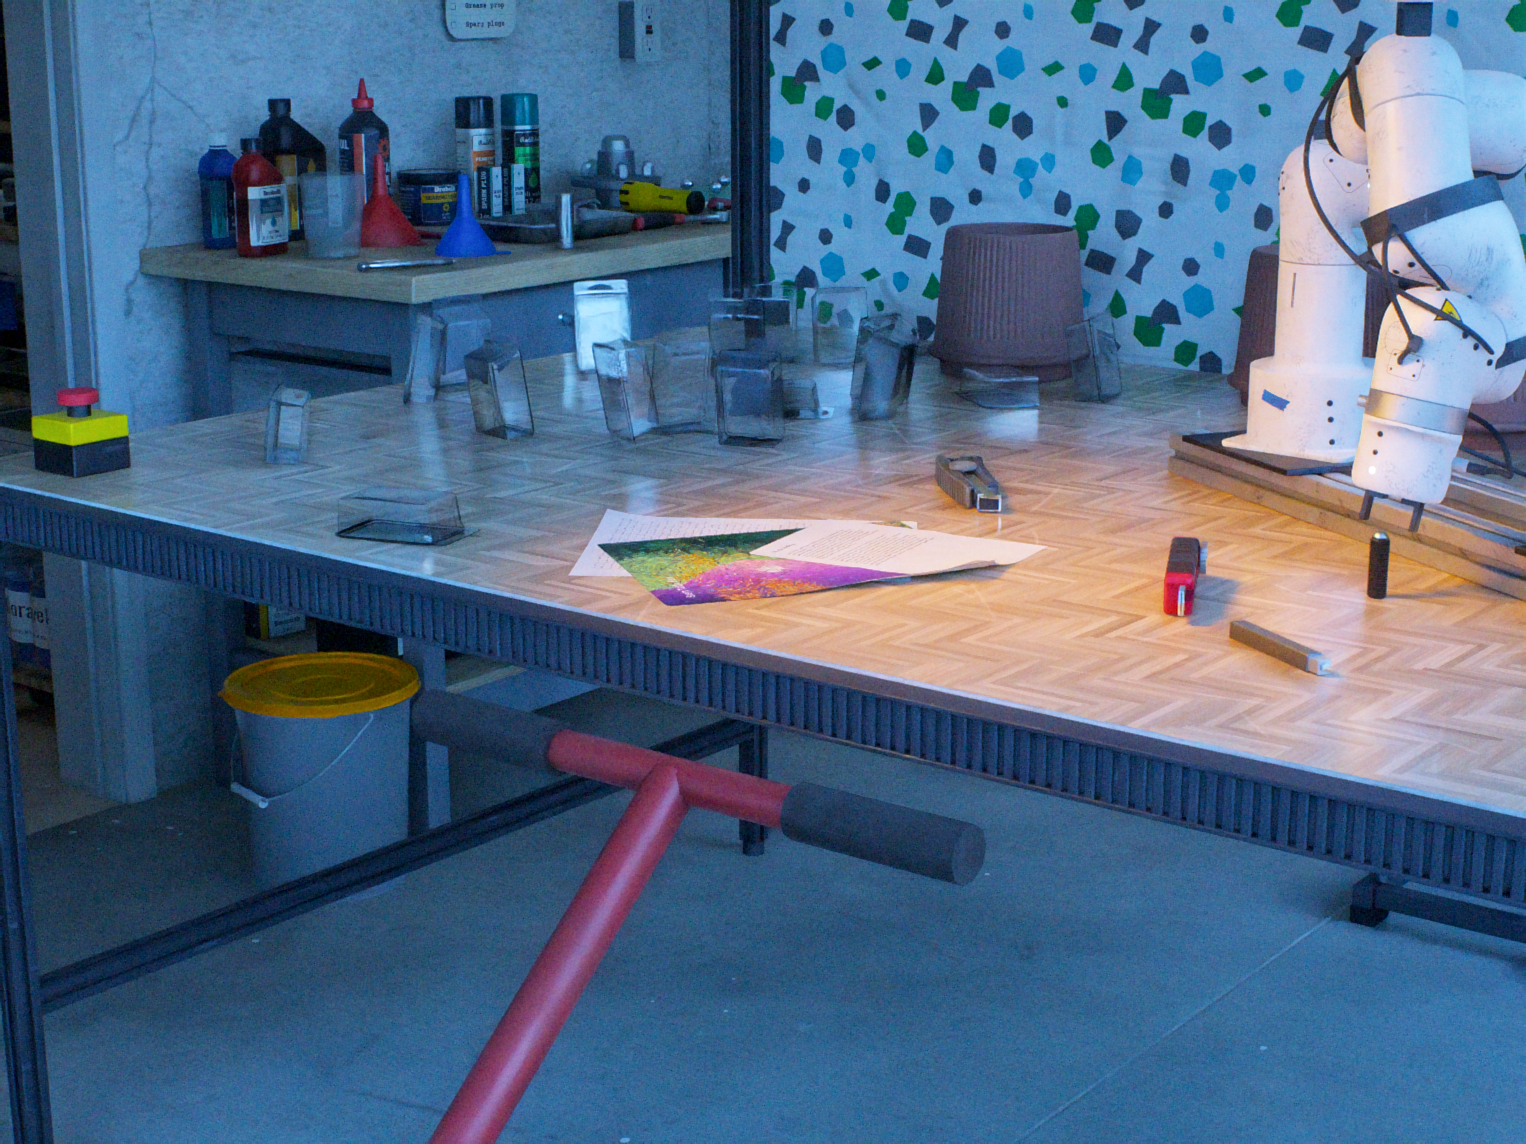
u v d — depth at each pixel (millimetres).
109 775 3730
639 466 2368
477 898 3341
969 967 3104
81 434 2320
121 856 3499
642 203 4068
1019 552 2011
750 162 3250
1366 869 1424
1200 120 2859
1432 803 1411
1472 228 1825
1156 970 3091
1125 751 1516
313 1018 2955
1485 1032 2901
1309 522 2117
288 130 3627
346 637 3573
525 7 4162
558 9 4228
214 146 3542
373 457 2416
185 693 3790
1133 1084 2773
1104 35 2917
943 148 3097
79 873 3432
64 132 3484
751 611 1830
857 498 2221
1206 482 2269
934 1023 2939
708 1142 2640
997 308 2819
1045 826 3616
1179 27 2852
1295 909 3290
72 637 3719
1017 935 3207
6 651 2422
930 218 3131
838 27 3163
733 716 1721
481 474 2333
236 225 3462
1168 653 1714
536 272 3419
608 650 1793
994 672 1669
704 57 4564
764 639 1754
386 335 3367
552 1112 2710
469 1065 2827
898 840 1285
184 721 3796
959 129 3076
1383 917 3242
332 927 3239
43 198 3546
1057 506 2186
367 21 3879
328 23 3814
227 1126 2675
